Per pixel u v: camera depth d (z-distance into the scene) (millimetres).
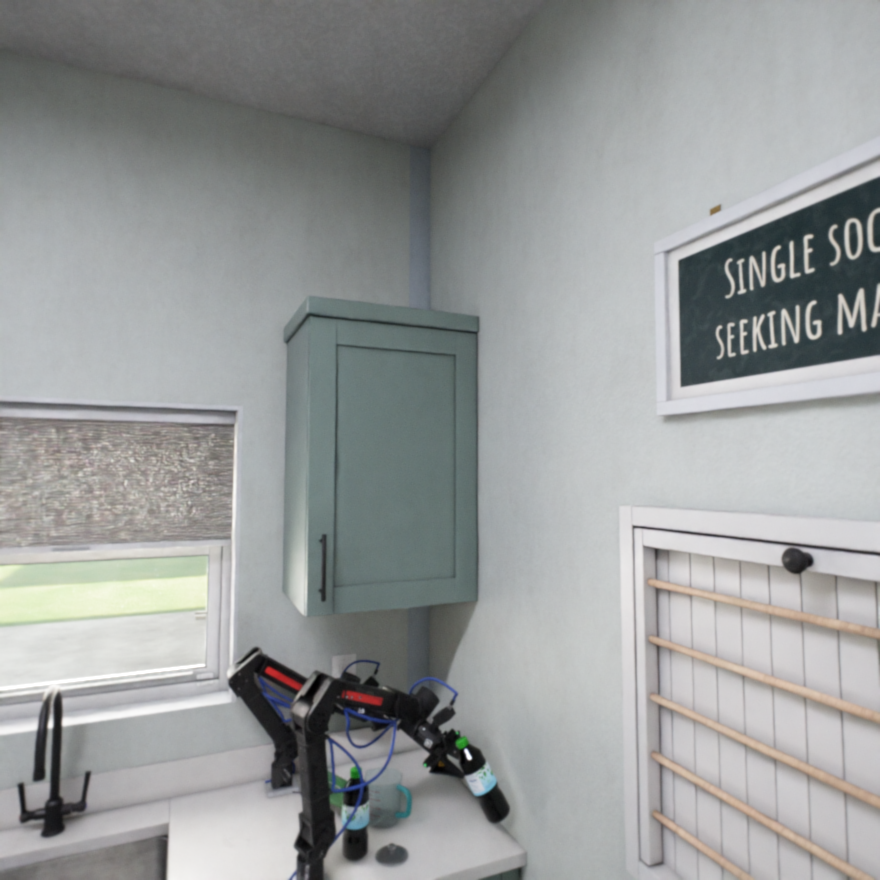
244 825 1589
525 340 1555
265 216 1947
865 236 773
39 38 1643
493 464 1694
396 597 1651
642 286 1163
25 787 1590
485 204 1785
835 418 814
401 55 1708
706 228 996
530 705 1485
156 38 1642
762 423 915
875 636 728
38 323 1678
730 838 938
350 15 1559
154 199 1817
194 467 1851
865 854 756
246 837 1537
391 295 2105
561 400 1400
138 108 1814
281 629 1889
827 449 822
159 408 1817
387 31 1615
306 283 1987
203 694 1878
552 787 1390
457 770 1468
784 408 883
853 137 802
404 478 1690
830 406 820
